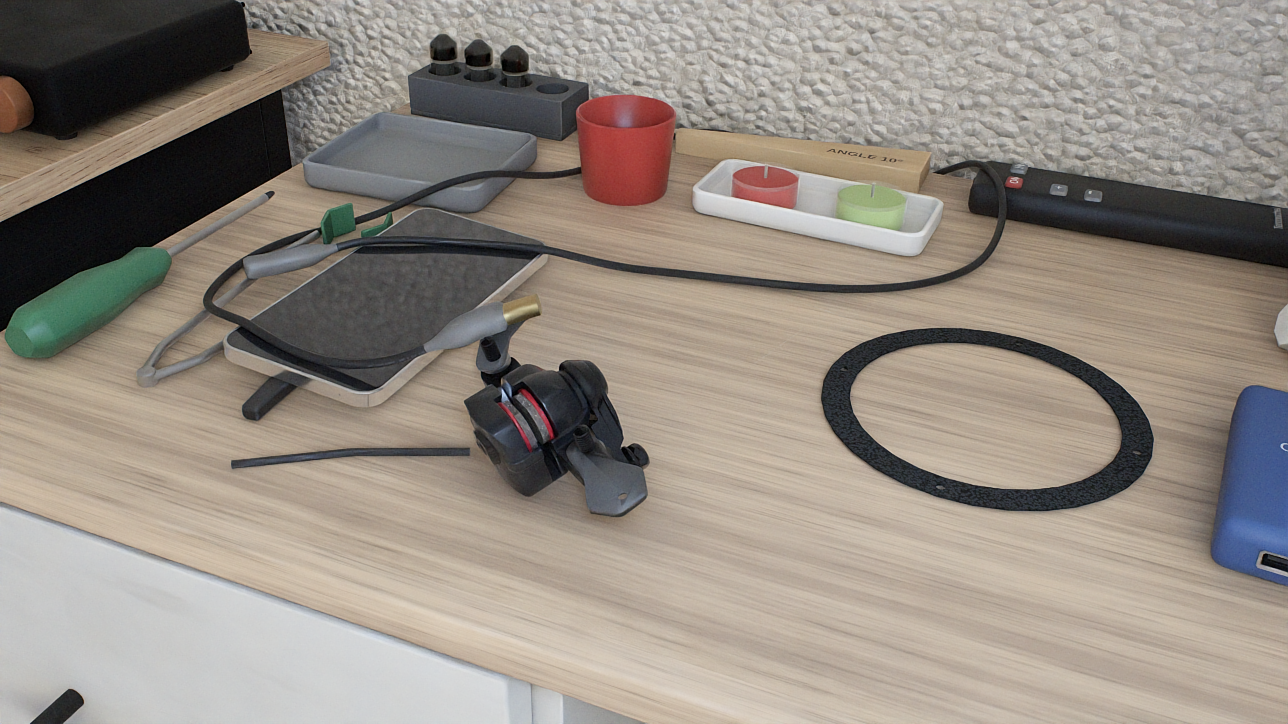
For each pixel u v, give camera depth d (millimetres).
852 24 738
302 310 537
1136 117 699
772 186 661
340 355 511
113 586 466
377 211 643
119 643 485
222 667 464
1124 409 509
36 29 718
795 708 366
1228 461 454
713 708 368
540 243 615
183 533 432
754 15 759
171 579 449
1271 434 460
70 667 510
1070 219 656
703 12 771
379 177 667
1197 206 649
